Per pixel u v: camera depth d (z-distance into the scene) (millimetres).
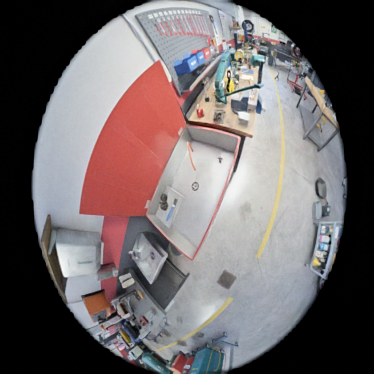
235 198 1307
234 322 652
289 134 1001
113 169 369
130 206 563
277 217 942
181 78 531
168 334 885
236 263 1054
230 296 905
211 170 825
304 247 521
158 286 813
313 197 589
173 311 1124
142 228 830
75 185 224
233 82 613
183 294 1196
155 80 345
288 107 1019
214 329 712
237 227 1196
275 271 715
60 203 137
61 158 121
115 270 491
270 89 1311
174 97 535
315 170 598
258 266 888
